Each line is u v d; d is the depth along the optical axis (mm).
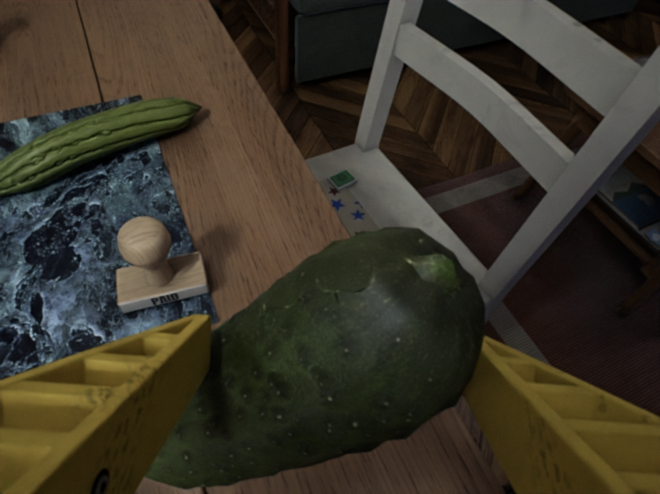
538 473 73
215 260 341
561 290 1233
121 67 482
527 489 76
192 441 123
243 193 384
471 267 710
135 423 73
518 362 97
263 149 419
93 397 70
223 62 501
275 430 104
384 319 86
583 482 60
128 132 380
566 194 512
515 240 598
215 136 425
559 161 511
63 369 80
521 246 592
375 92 763
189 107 410
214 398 117
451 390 92
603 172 470
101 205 364
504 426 87
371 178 815
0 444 56
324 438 99
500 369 92
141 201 370
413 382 87
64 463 53
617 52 439
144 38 520
